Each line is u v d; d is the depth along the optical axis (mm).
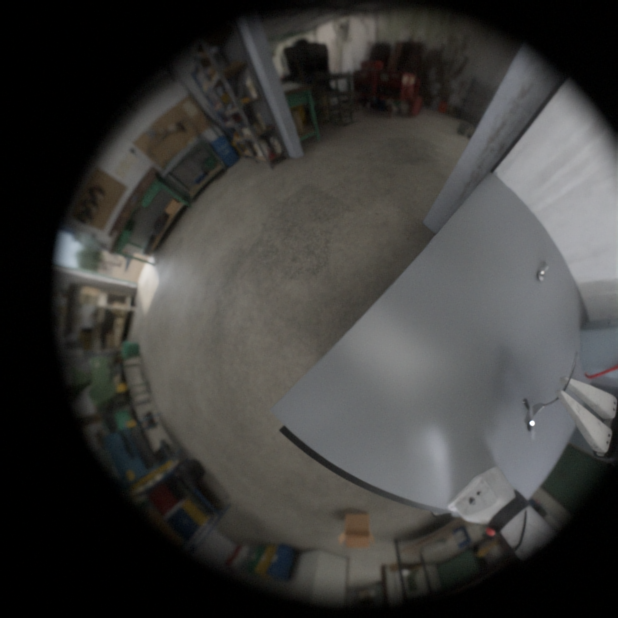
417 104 1381
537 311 230
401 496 153
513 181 293
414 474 169
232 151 1243
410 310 237
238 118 652
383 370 220
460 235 266
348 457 185
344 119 1597
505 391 198
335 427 199
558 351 201
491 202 296
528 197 283
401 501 149
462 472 158
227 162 1334
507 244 266
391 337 229
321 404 208
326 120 1611
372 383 216
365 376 218
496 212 288
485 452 166
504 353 216
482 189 308
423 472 169
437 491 149
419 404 206
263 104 560
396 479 168
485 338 224
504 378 205
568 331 210
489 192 307
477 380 209
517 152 194
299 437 193
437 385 212
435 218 921
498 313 233
